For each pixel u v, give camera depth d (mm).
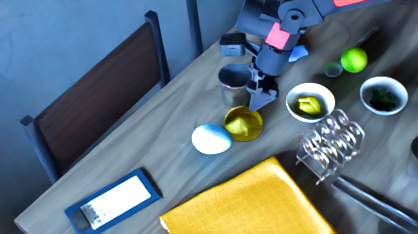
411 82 1301
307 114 1250
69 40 1597
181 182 1177
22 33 1452
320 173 1172
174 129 1258
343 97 1286
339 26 1420
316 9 1001
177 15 1924
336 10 996
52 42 1550
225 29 2200
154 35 1304
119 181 1182
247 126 1250
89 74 1193
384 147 1200
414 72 1319
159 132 1256
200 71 1355
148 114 1287
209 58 1378
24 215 1149
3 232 1784
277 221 1099
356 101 1277
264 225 1095
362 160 1185
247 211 1113
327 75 1314
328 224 1084
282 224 1095
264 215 1106
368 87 1279
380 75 1319
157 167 1202
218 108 1286
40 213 1150
